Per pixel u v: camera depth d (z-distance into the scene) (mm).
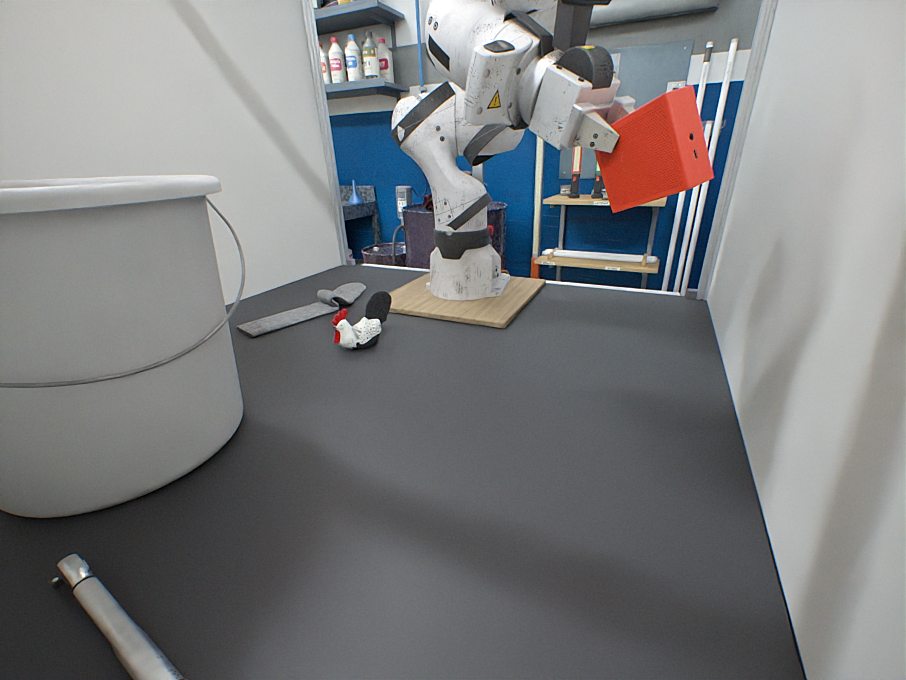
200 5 769
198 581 309
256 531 349
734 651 256
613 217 2171
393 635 270
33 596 301
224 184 864
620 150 369
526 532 341
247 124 891
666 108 319
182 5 742
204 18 779
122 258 312
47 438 322
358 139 2642
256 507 374
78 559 302
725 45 1724
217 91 822
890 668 178
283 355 666
